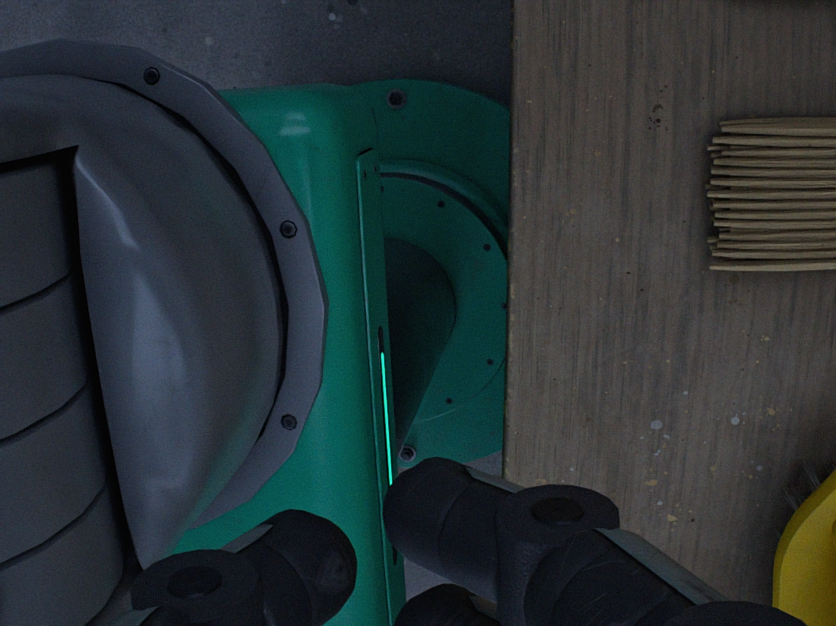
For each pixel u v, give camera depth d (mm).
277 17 1104
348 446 296
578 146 293
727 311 301
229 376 230
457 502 114
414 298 869
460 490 116
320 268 276
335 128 271
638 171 292
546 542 101
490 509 111
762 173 273
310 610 120
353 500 303
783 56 273
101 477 218
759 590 331
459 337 1041
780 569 289
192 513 235
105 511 219
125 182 209
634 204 296
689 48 277
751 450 314
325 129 267
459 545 111
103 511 218
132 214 205
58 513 196
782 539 290
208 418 223
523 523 105
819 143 266
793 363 302
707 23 274
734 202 279
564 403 321
